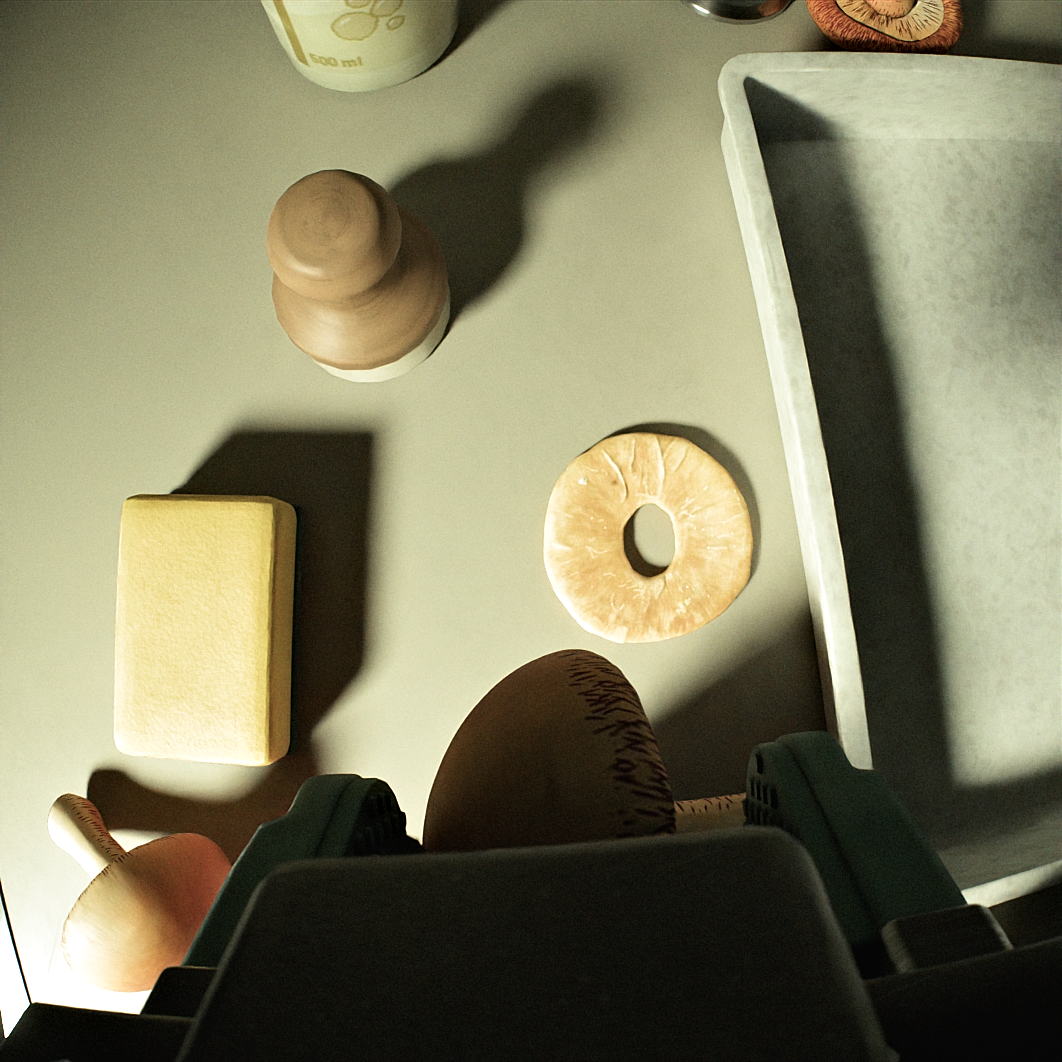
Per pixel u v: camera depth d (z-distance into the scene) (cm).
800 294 31.4
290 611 29.0
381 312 27.6
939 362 31.4
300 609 30.3
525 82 32.2
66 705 30.1
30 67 32.0
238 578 27.3
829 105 30.3
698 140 32.2
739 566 30.5
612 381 31.4
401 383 31.3
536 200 31.9
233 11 32.3
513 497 31.1
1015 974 5.6
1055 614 30.8
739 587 30.5
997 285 31.7
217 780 30.1
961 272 31.7
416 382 31.3
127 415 31.0
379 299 27.3
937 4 29.8
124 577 27.2
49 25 32.2
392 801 11.8
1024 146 32.2
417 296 28.0
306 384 31.2
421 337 28.7
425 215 31.7
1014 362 31.5
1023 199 32.0
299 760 30.2
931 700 30.5
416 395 31.2
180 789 30.0
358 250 23.6
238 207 31.6
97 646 30.3
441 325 30.9
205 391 31.1
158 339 31.2
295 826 9.9
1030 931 30.3
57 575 30.5
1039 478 31.2
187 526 27.3
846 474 31.0
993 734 30.4
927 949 6.7
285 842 9.6
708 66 32.5
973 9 33.1
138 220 31.5
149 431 30.9
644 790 10.2
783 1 32.2
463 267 31.6
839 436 31.1
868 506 30.9
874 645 30.6
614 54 32.4
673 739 30.6
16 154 31.7
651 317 31.6
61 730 30.1
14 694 30.1
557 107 32.2
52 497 30.7
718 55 32.5
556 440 31.2
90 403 31.0
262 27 32.2
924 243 31.7
